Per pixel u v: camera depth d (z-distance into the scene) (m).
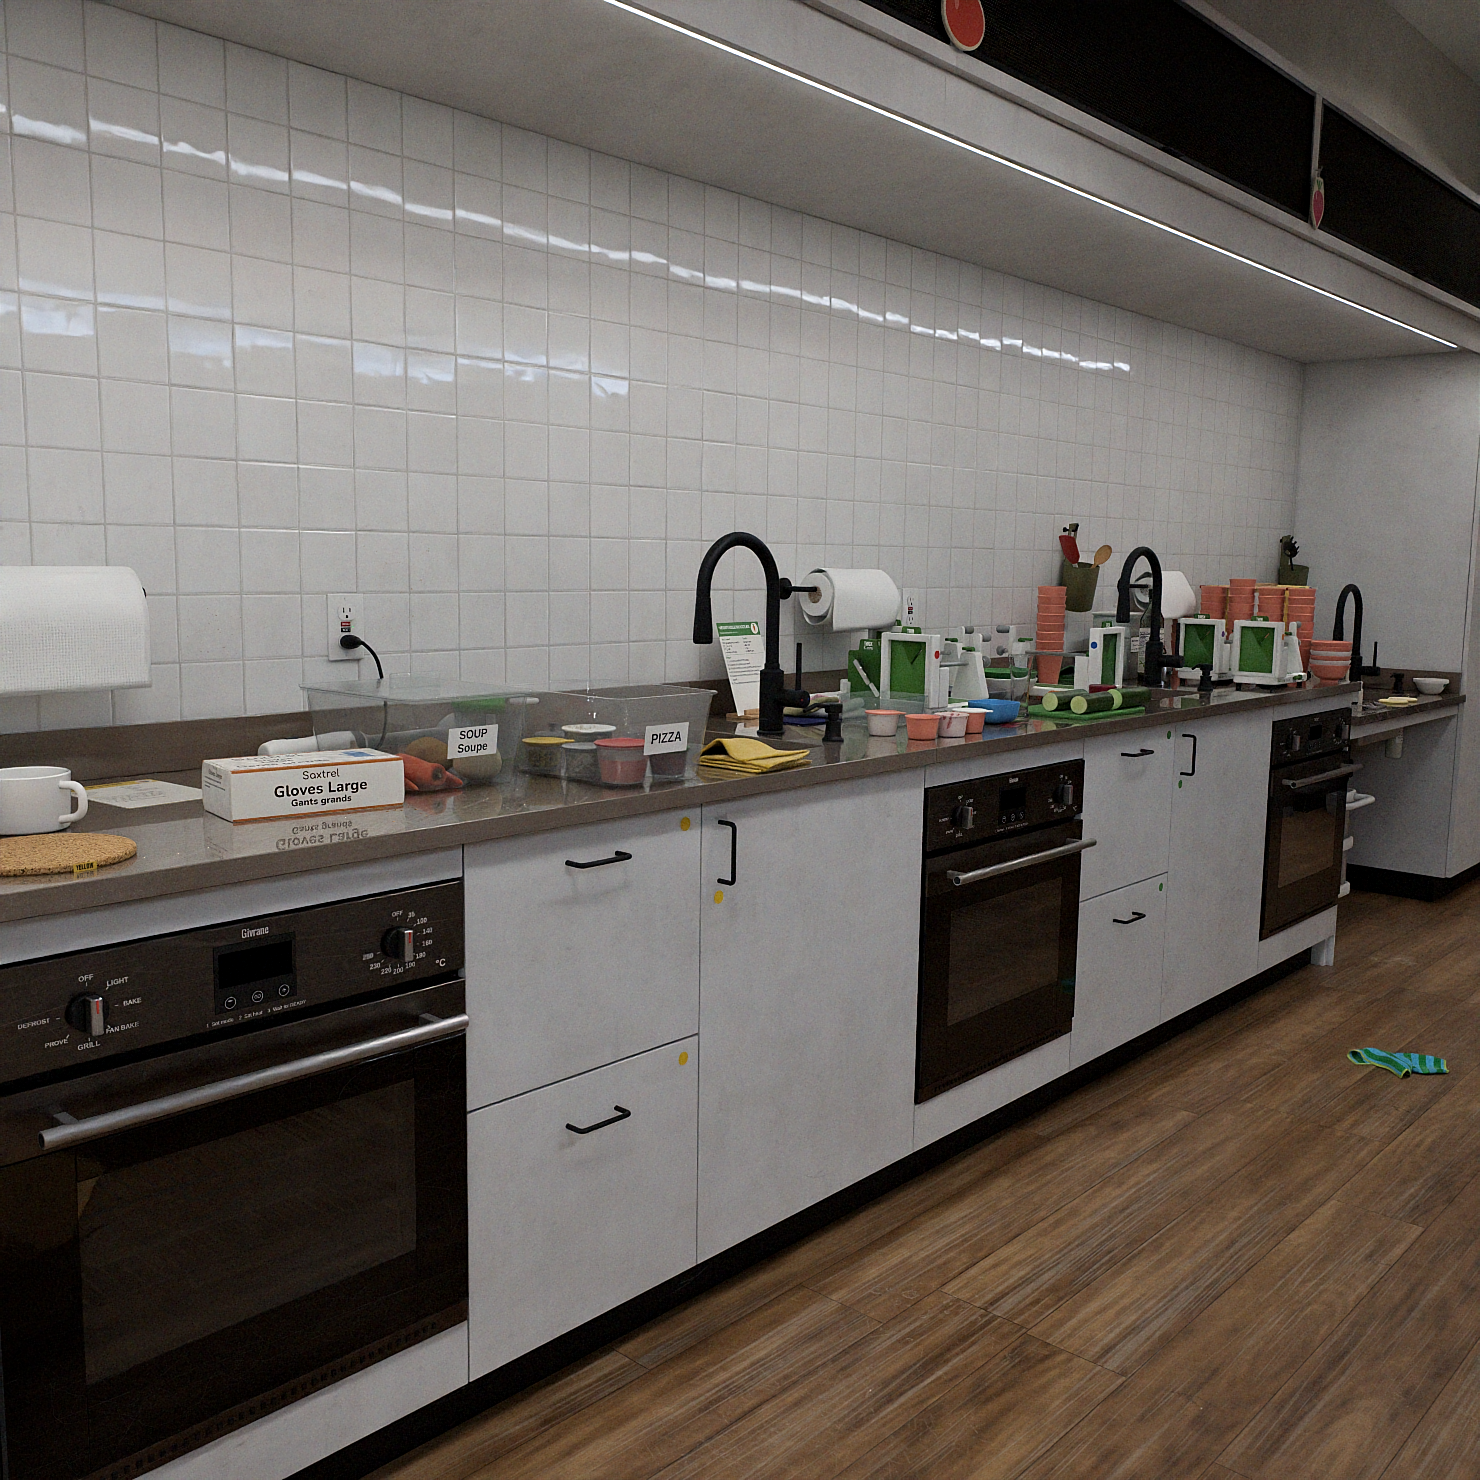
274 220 2.260
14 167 1.967
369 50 2.207
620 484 2.867
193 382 2.186
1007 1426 2.040
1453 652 5.167
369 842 1.719
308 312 2.319
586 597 2.828
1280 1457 1.978
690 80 2.324
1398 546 5.266
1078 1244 2.589
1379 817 5.395
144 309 2.119
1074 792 3.060
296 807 1.840
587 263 2.748
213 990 1.603
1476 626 5.181
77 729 2.086
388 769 1.915
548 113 2.508
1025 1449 1.987
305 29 2.123
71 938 1.486
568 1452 1.966
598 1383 2.131
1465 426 5.077
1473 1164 2.962
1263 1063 3.547
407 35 2.141
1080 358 4.180
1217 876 3.695
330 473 2.377
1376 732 4.526
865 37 2.310
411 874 1.800
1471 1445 2.011
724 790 2.191
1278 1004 4.027
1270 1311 2.365
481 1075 1.917
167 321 2.147
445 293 2.512
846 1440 2.002
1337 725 4.231
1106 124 2.867
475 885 1.878
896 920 2.617
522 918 1.944
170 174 2.129
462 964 1.864
